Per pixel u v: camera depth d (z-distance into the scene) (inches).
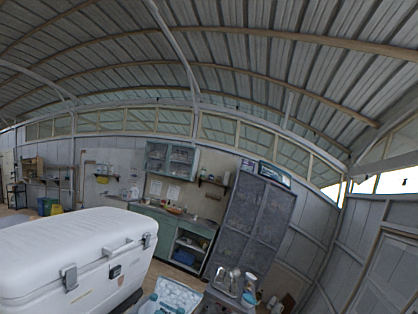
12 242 23.41
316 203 47.63
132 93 90.88
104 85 87.89
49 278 21.97
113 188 141.01
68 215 34.95
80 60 58.22
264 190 60.96
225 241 89.95
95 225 30.21
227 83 38.22
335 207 35.74
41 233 26.44
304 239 64.70
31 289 20.61
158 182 115.19
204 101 68.29
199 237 115.37
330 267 50.28
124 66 57.43
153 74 60.01
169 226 108.37
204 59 27.73
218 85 44.52
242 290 49.64
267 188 59.28
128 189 133.18
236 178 68.23
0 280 18.68
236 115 54.39
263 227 70.70
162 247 118.75
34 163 175.48
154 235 40.05
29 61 57.97
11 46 35.70
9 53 44.28
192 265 118.60
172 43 23.24
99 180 140.66
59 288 23.68
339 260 40.56
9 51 41.90
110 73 70.16
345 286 33.95
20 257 20.57
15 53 45.56
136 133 103.81
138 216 38.22
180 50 27.20
